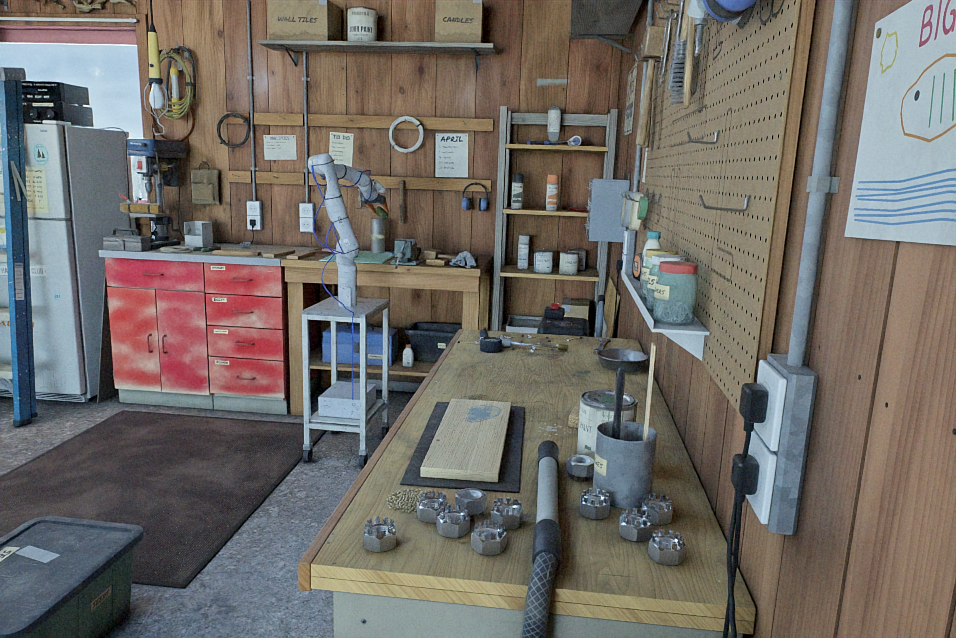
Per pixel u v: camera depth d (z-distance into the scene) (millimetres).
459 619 981
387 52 4219
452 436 1420
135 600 2376
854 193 687
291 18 4035
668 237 1709
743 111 1048
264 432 3885
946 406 512
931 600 517
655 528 1124
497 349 2180
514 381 1888
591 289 4409
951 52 531
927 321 545
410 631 994
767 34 944
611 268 3899
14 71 3770
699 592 954
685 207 1496
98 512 2945
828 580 702
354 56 4292
